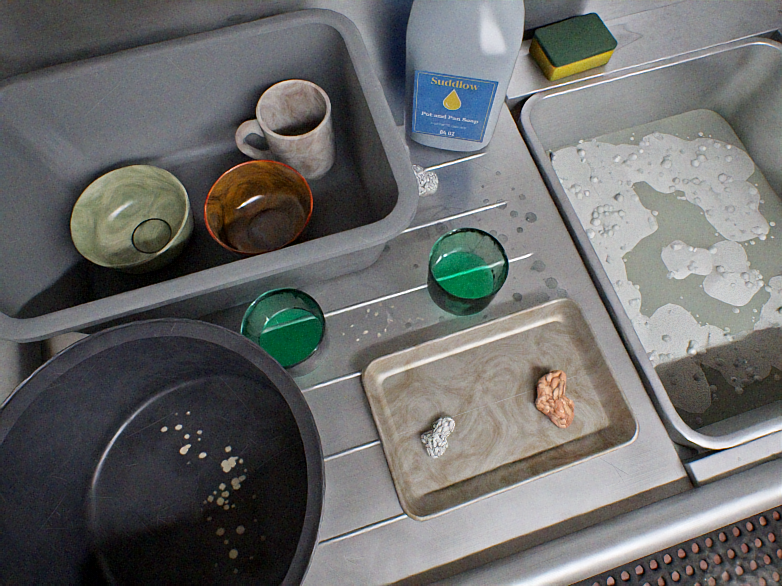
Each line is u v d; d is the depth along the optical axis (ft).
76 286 1.738
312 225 1.938
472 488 1.593
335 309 1.827
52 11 1.512
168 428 1.665
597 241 2.361
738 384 2.140
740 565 4.073
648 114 2.547
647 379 1.718
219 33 1.693
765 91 2.376
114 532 1.554
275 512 1.576
